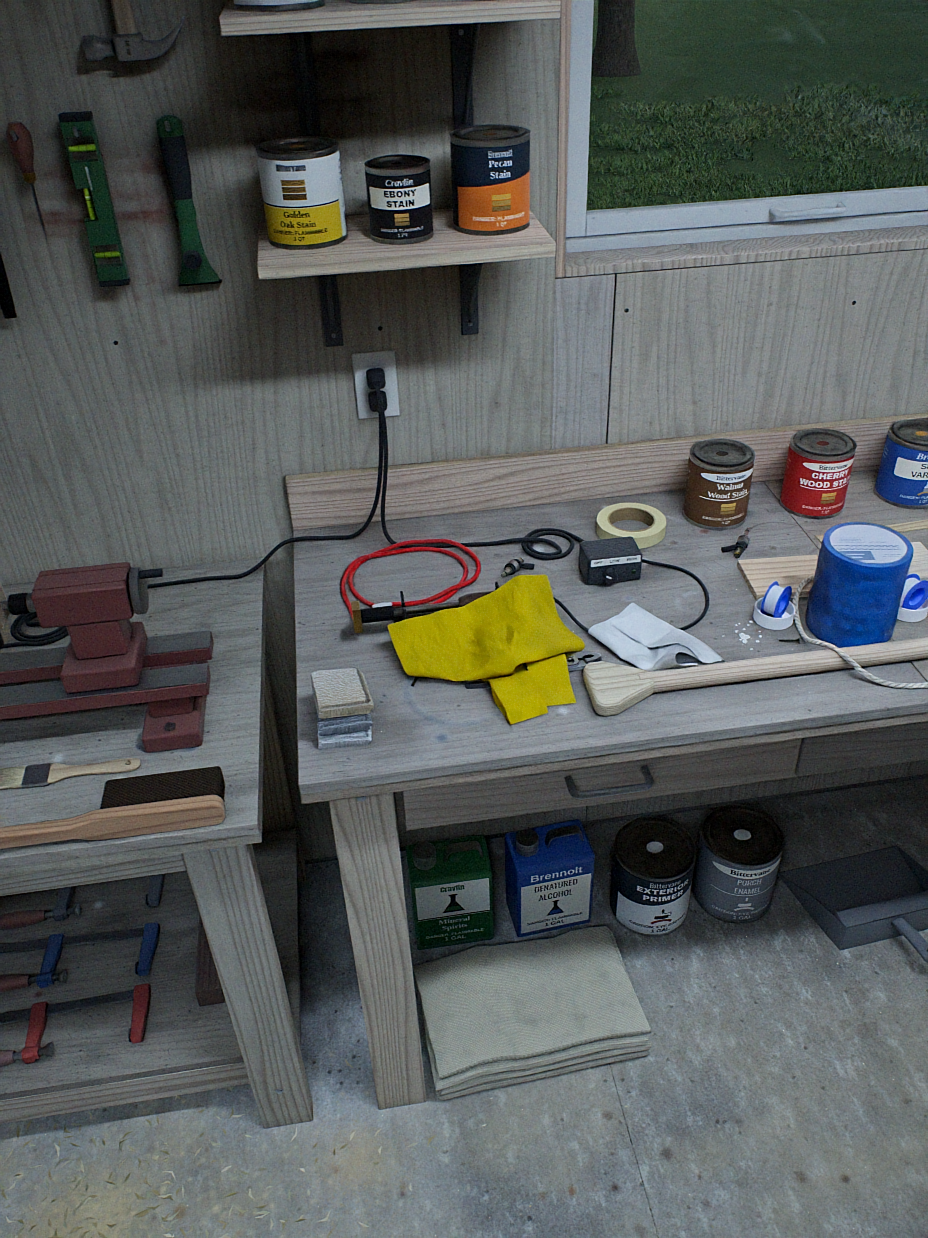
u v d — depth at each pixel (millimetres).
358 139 1446
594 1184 1732
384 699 1403
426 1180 1746
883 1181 1722
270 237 1383
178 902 2021
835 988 2021
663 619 1534
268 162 1310
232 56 1363
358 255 1338
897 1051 1910
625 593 1592
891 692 1382
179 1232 1690
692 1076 1882
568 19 1399
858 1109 1823
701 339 1707
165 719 1428
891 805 2411
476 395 1704
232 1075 1778
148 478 1701
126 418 1634
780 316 1705
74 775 1378
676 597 1579
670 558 1670
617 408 1758
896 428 1760
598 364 1705
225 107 1397
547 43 1412
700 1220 1681
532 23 1394
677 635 1466
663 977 2053
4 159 1393
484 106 1446
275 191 1329
